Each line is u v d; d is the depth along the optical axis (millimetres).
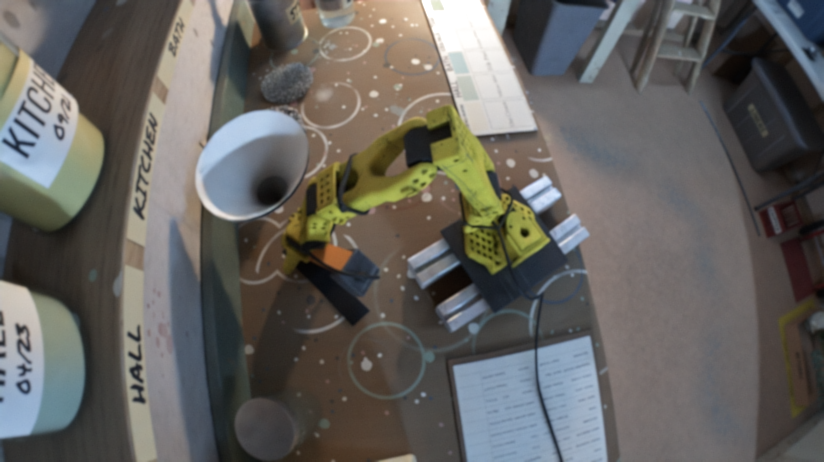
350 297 517
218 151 421
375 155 323
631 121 1586
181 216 411
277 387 478
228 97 551
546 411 455
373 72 645
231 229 522
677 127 1586
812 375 1124
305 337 501
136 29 199
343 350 496
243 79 630
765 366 1179
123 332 135
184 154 430
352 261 411
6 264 143
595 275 1350
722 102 1667
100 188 157
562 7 1192
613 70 1695
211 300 427
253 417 345
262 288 523
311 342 499
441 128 283
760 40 1450
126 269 146
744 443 1073
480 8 702
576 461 433
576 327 500
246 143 442
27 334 92
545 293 517
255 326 505
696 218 1422
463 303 476
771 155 1341
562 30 1330
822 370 1124
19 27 145
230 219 374
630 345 1258
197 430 344
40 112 105
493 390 472
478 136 597
